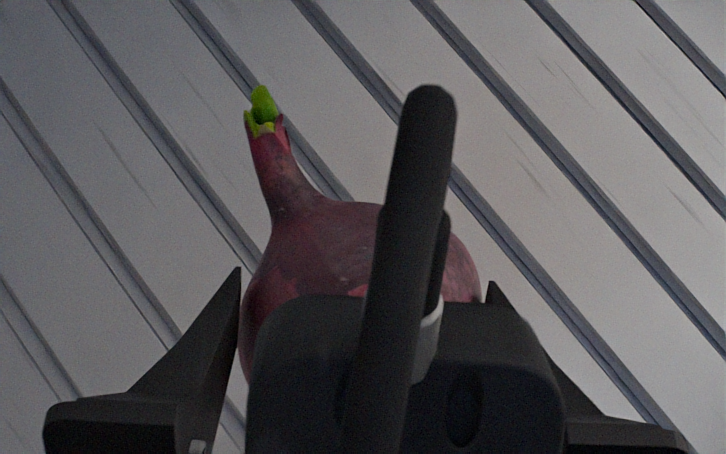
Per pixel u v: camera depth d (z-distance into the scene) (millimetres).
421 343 170
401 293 135
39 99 613
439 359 175
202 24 654
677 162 663
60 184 608
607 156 644
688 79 672
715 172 649
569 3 683
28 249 578
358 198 614
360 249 320
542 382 178
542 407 179
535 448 181
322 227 328
